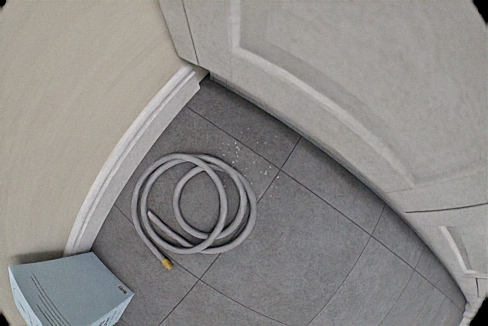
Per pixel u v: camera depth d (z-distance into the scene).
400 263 0.346
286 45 0.158
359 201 0.393
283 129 0.432
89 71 0.177
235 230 0.383
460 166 0.091
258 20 0.150
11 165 0.101
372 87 0.130
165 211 0.390
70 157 0.221
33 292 0.090
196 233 0.368
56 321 0.088
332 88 0.173
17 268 0.089
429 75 0.072
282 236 0.379
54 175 0.197
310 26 0.121
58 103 0.155
